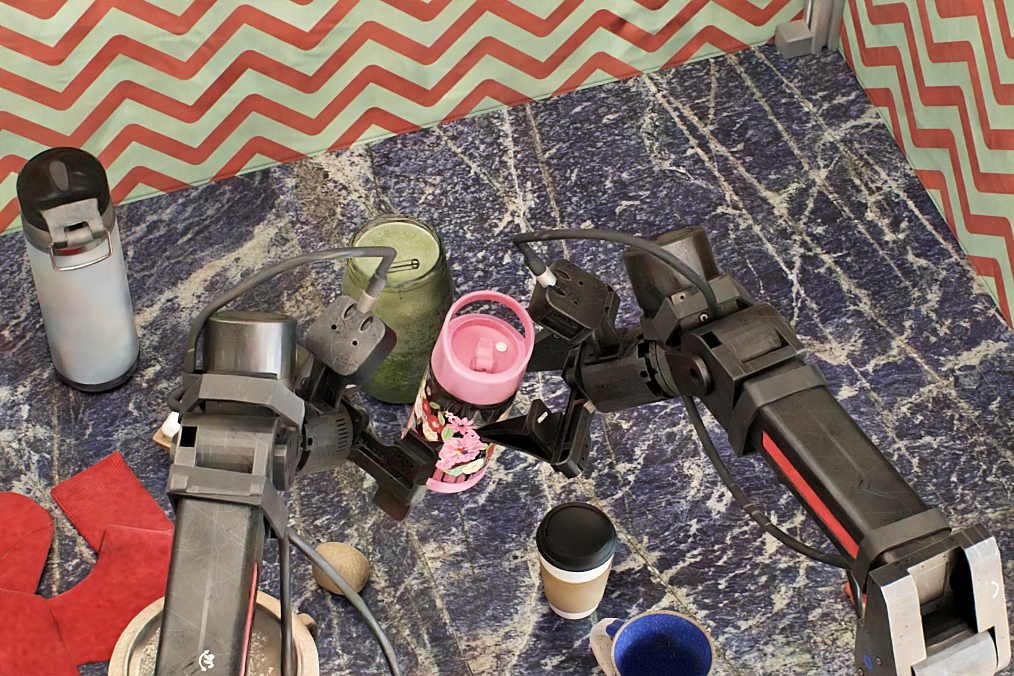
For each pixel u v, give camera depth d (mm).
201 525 1528
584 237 1678
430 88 2400
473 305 2302
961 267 2336
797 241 2354
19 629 2050
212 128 2339
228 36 2254
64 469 2182
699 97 2471
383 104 2395
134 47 2223
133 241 2347
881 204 2385
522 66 2421
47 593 2101
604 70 2466
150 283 2315
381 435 2208
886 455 2199
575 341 1759
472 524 2150
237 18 2240
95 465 2176
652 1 2412
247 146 2375
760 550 2135
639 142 2432
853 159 2421
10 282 2315
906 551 1544
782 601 2103
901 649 1539
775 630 2085
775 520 2155
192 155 2358
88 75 2230
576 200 2384
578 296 1753
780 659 2067
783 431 1622
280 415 1630
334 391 1684
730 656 2069
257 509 1539
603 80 2477
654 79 2486
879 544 1547
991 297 2314
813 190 2395
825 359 2266
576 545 2011
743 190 2394
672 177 2404
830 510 1589
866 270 2333
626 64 2471
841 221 2371
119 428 2210
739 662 2065
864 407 2232
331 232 2356
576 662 2064
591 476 2183
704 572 2121
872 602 1539
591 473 2185
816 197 2389
